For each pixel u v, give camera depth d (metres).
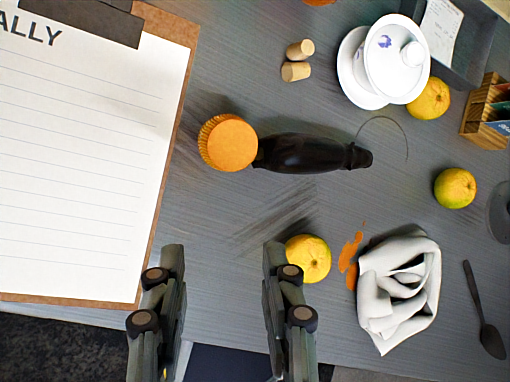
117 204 0.430
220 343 0.494
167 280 0.224
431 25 0.608
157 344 0.197
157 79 0.441
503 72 0.696
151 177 0.444
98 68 0.415
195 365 1.184
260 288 0.514
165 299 0.208
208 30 0.468
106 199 0.425
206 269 0.482
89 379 1.308
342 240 0.566
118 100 0.425
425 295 0.600
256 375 1.272
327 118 0.545
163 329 0.203
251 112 0.497
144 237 0.444
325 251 0.491
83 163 0.413
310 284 0.547
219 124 0.418
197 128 0.468
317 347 0.557
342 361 0.577
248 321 0.509
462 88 0.632
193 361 1.180
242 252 0.501
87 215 0.418
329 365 1.721
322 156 0.467
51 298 0.408
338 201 0.560
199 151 0.448
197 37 0.459
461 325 0.682
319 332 0.557
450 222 0.658
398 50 0.489
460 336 0.682
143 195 0.441
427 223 0.636
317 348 0.557
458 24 0.632
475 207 0.682
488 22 0.643
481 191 0.687
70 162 0.408
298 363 0.173
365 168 0.577
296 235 0.503
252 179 0.502
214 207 0.482
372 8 0.568
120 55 0.424
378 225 0.593
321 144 0.468
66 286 0.412
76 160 0.411
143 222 0.442
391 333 0.571
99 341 1.316
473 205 0.680
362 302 0.554
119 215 0.431
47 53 0.395
